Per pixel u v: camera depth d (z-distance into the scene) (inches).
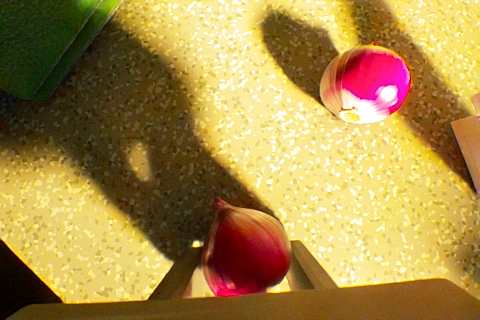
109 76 4.83
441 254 4.43
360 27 5.17
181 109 4.76
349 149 4.72
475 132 4.35
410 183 4.64
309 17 5.18
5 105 4.68
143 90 4.80
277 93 4.87
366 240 4.44
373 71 3.42
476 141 4.37
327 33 5.13
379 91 3.46
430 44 5.16
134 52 4.93
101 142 4.61
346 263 4.37
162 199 4.47
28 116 4.65
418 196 4.60
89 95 4.76
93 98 4.75
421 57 5.10
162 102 4.77
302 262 3.11
